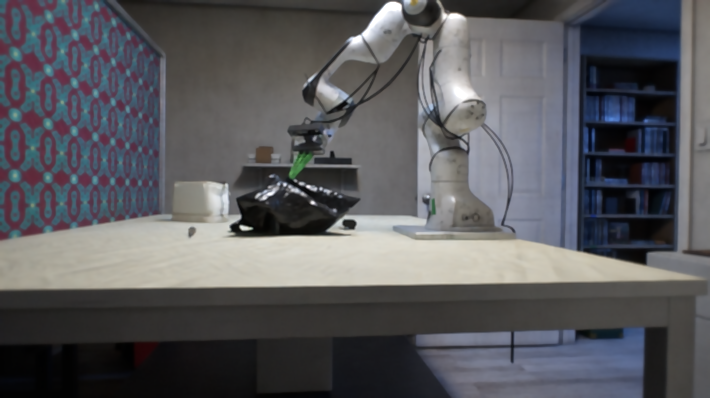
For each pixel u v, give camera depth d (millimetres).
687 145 1883
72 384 1722
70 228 1385
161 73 2281
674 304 665
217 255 858
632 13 3425
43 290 549
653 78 3703
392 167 3532
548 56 2799
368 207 3515
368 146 3508
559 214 2818
